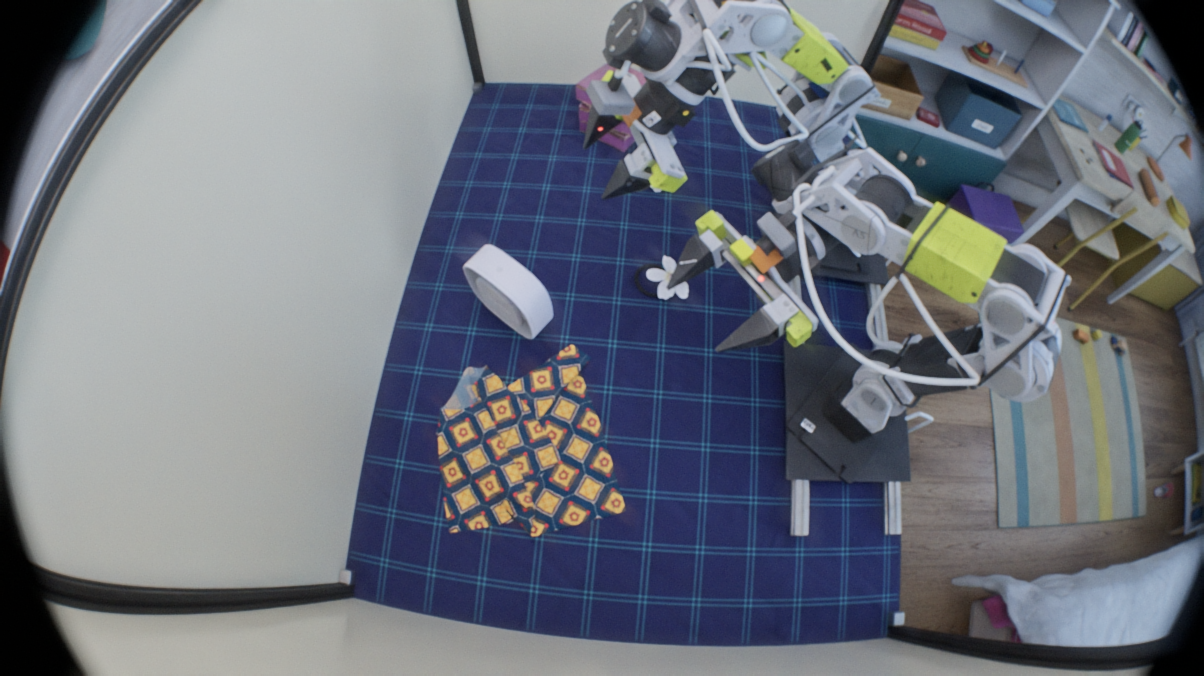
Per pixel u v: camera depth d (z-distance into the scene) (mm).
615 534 646
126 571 234
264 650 281
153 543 272
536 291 648
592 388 722
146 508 269
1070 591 830
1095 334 1661
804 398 696
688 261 510
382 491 654
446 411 689
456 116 893
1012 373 360
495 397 700
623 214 839
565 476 671
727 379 732
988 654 376
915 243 377
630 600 612
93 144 187
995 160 1476
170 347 303
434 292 775
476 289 737
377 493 653
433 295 773
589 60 909
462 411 686
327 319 555
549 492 662
